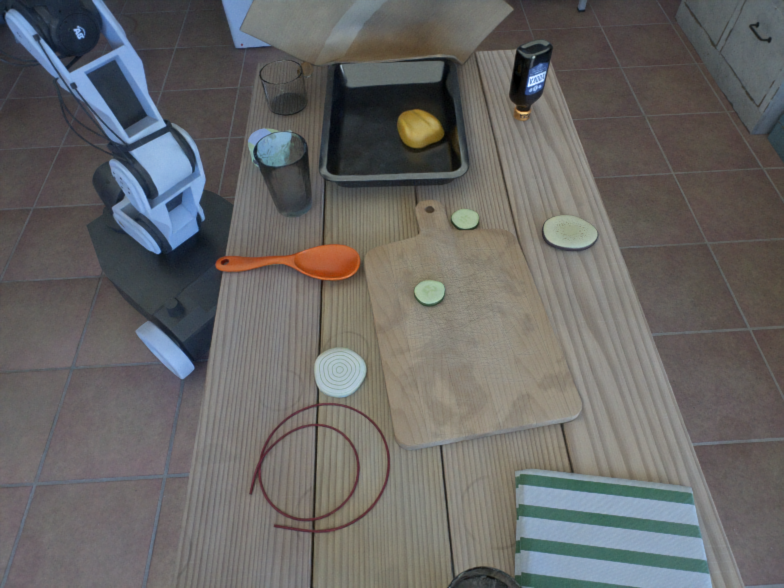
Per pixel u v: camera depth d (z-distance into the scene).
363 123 1.028
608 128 2.319
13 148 2.330
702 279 1.860
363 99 1.070
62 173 2.232
